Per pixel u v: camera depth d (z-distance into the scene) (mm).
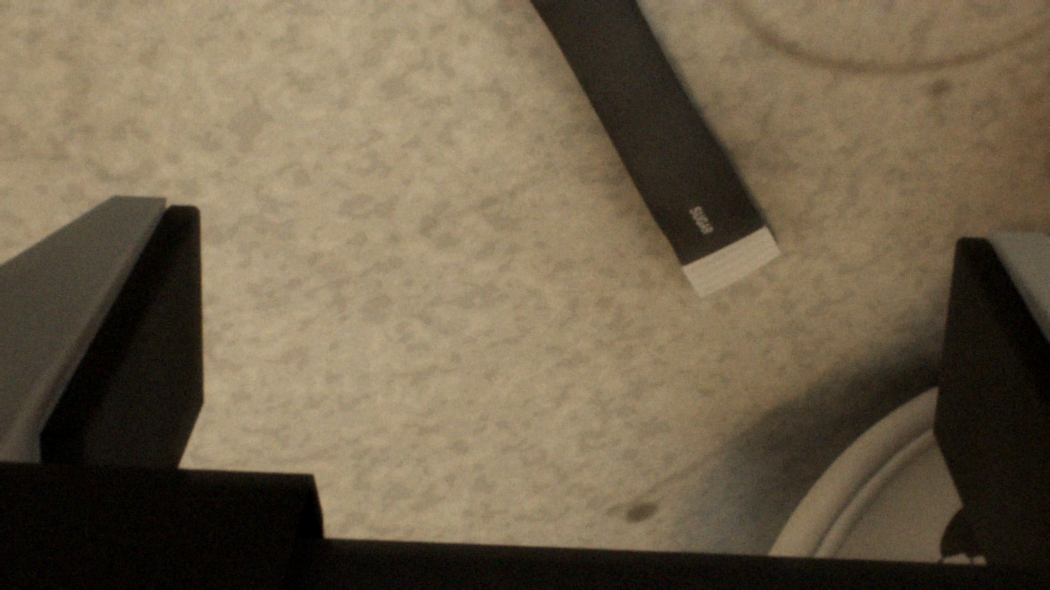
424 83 232
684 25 236
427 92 233
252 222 241
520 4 227
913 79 253
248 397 264
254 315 253
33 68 216
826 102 252
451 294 260
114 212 117
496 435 284
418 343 265
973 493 113
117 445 98
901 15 244
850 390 299
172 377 113
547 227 255
